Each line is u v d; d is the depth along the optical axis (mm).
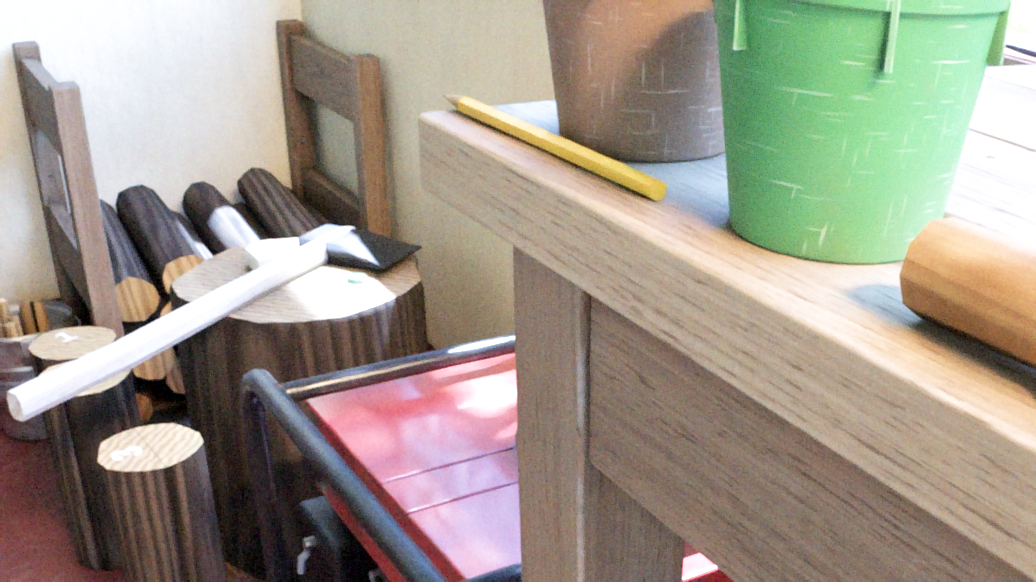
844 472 369
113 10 1936
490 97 1608
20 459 1908
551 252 417
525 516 568
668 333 369
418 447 1128
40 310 1924
